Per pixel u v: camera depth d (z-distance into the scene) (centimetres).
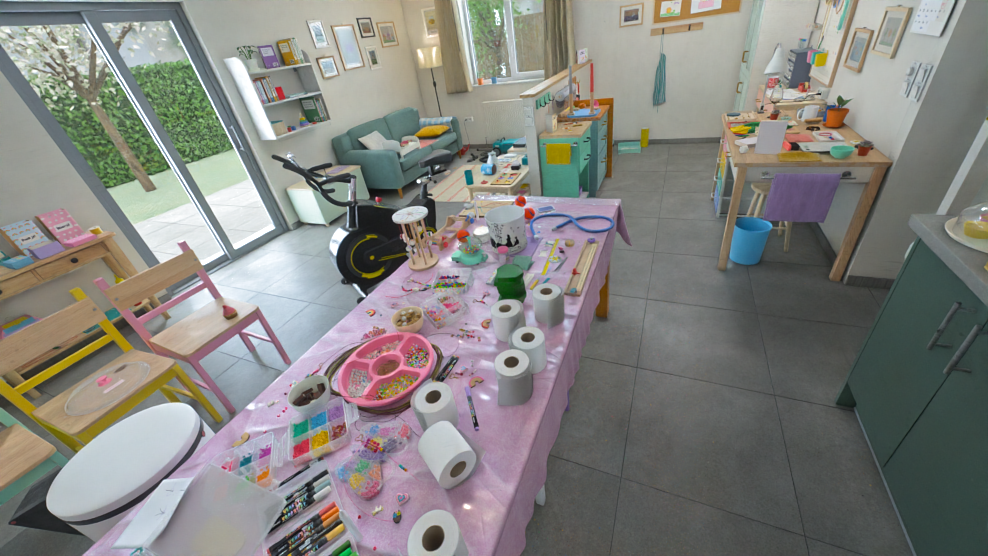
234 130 361.6
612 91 503.5
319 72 437.8
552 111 364.3
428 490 84.3
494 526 76.4
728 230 243.5
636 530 136.9
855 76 248.1
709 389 182.0
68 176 265.3
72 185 267.5
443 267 165.8
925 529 108.7
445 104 606.7
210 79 344.2
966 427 98.5
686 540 132.4
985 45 161.3
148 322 301.3
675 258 279.0
